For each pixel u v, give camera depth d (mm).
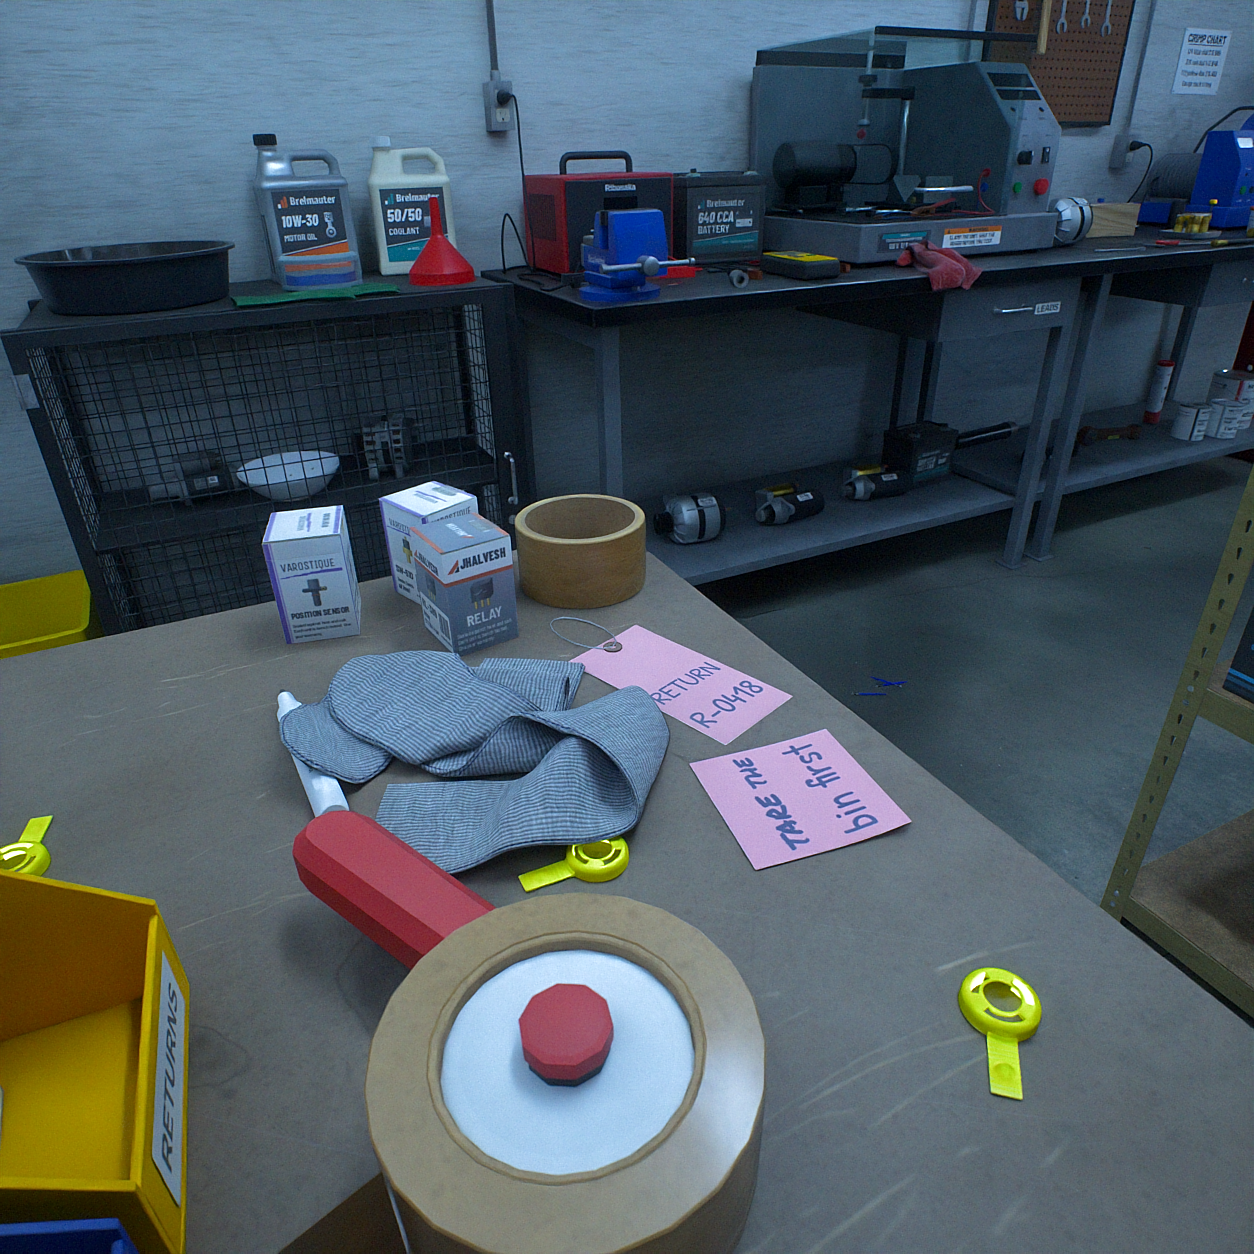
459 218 2152
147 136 1806
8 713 478
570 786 382
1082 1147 258
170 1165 242
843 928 335
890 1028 296
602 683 492
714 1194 200
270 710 475
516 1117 220
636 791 378
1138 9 2782
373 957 327
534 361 2400
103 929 289
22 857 377
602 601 572
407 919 289
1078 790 1748
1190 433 3085
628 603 577
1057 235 2414
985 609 2432
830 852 371
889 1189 250
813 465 3008
